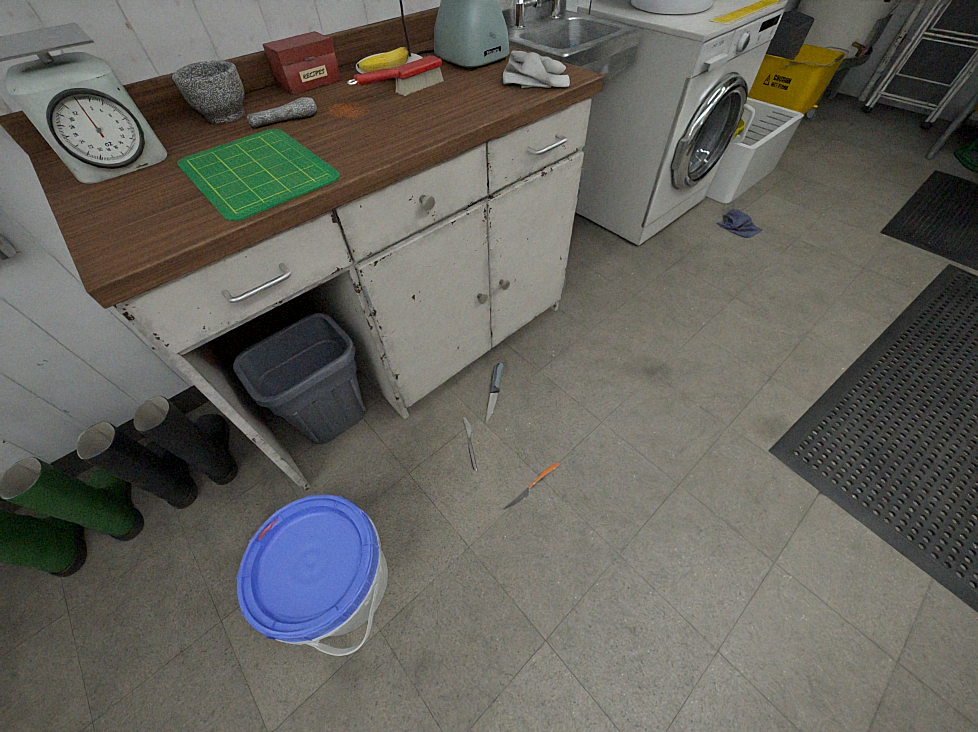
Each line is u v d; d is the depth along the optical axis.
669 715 0.966
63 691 1.018
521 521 1.244
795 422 1.425
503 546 1.201
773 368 1.570
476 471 1.344
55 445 1.266
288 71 1.007
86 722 0.981
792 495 1.273
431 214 0.978
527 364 1.608
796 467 1.322
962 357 1.570
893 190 2.296
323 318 1.259
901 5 2.688
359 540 0.989
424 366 1.323
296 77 1.025
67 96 0.694
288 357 1.291
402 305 1.091
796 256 1.968
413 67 0.999
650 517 1.242
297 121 0.947
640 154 1.755
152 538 1.238
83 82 0.714
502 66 1.136
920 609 1.083
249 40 1.022
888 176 2.386
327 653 0.991
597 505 1.268
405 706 0.986
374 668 1.033
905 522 1.213
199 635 1.084
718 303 1.788
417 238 0.993
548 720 0.965
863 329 1.679
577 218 2.199
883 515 1.222
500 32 1.098
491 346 1.552
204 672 1.035
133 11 0.870
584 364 1.602
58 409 1.214
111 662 1.052
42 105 0.699
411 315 1.138
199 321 0.756
